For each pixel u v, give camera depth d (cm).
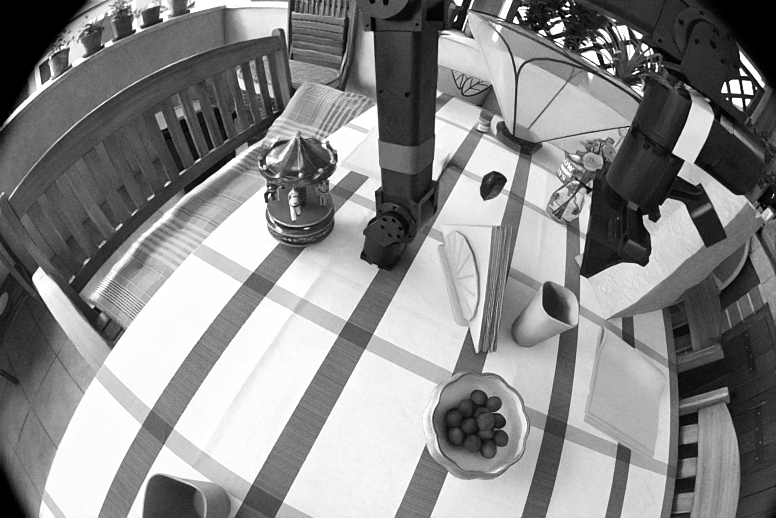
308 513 27.6
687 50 9.1
